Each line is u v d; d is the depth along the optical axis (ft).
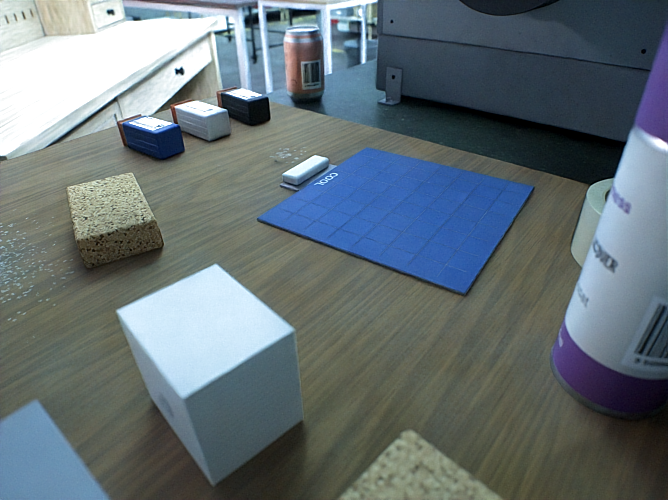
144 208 1.260
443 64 2.272
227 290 0.760
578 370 0.807
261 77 13.158
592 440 0.761
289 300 1.075
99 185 1.385
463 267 1.153
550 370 0.888
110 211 1.250
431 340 0.962
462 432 0.781
